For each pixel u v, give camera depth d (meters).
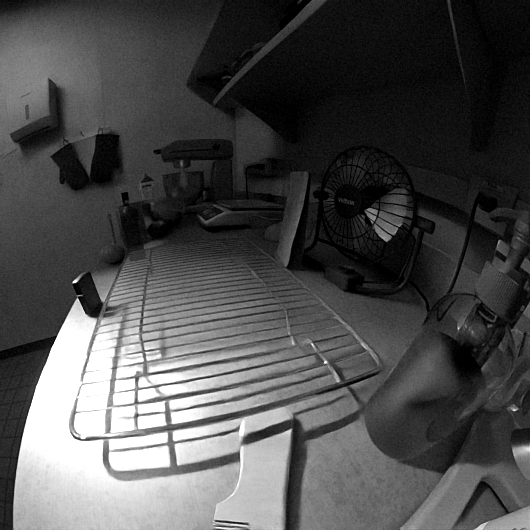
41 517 0.085
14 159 0.594
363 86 0.178
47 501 0.097
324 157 0.420
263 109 0.448
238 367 0.196
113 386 0.182
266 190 0.866
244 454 0.126
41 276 1.186
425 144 0.167
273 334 0.229
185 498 0.112
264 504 0.100
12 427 0.962
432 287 0.288
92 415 0.158
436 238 0.257
